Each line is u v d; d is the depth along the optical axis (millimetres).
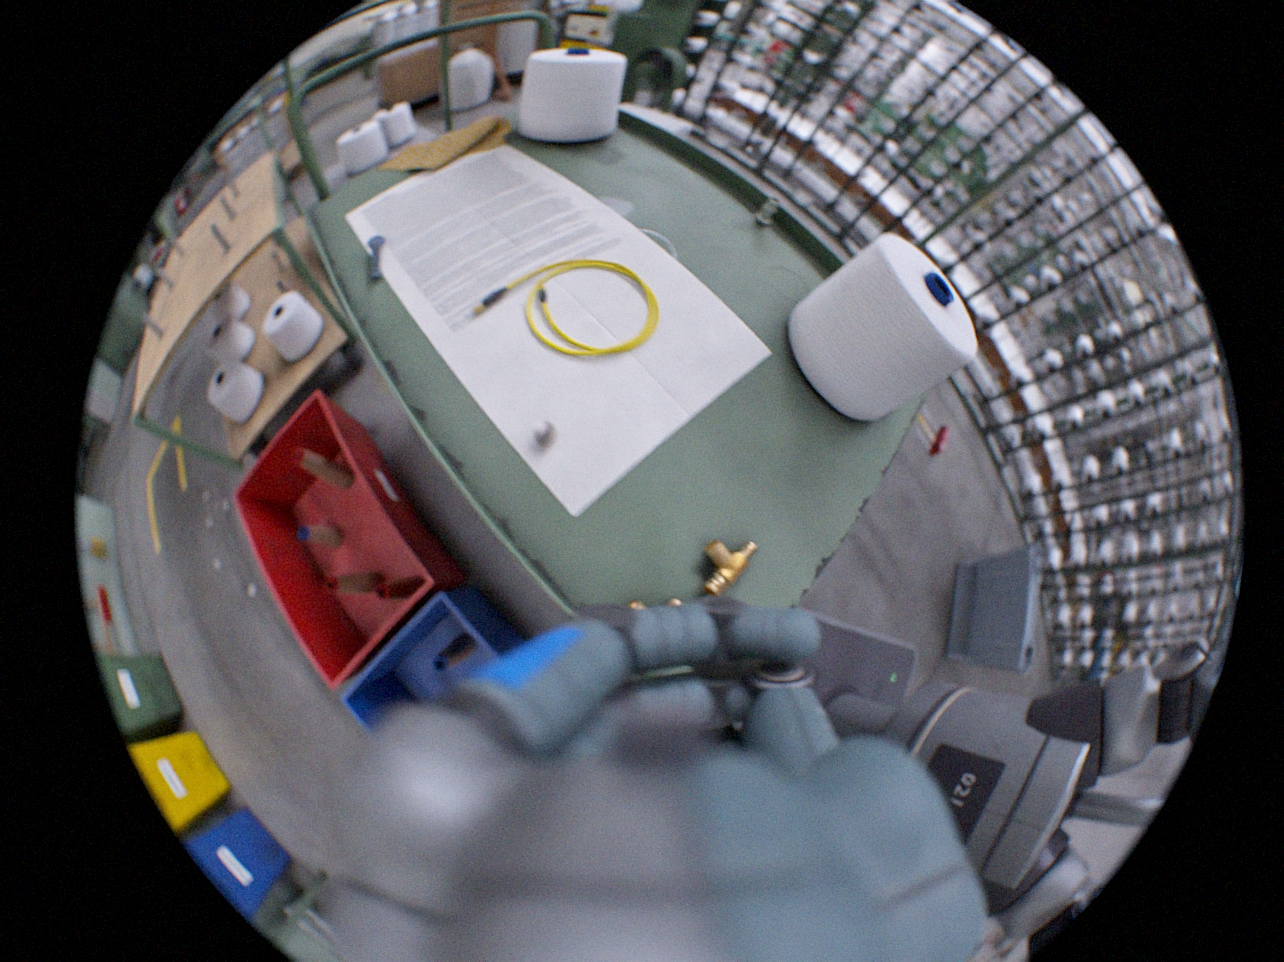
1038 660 1706
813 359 321
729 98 1642
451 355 261
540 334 281
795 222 385
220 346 403
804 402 347
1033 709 272
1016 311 1021
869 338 256
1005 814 181
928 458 1435
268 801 409
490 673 83
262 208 218
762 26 1936
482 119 273
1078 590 1420
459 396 259
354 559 770
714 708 149
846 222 1716
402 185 268
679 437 303
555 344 283
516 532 256
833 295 275
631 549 277
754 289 361
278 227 244
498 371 271
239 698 504
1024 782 190
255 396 536
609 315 305
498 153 313
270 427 720
